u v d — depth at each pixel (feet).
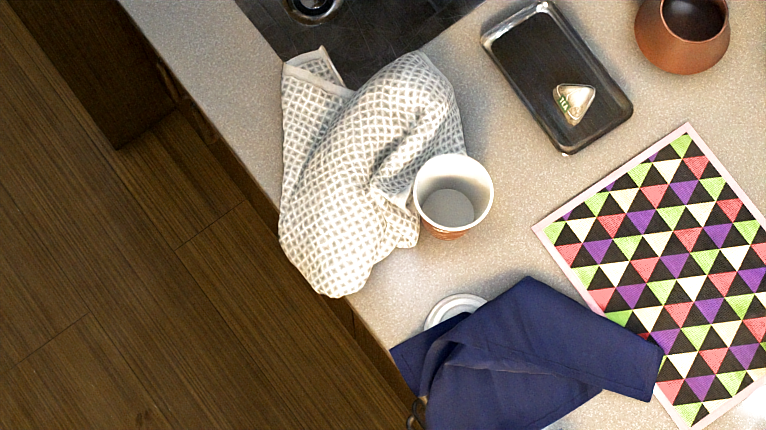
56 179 7.089
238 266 6.931
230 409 6.712
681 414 3.682
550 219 3.854
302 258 3.789
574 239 3.835
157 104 6.942
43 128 7.176
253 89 4.001
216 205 7.031
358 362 6.771
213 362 6.784
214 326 6.839
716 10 3.979
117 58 6.117
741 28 4.034
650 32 3.880
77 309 6.877
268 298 6.878
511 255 3.836
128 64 6.258
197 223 7.004
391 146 3.771
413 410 4.584
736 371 3.715
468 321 3.663
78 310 6.876
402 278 3.821
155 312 6.866
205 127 4.647
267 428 6.680
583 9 4.061
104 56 6.005
